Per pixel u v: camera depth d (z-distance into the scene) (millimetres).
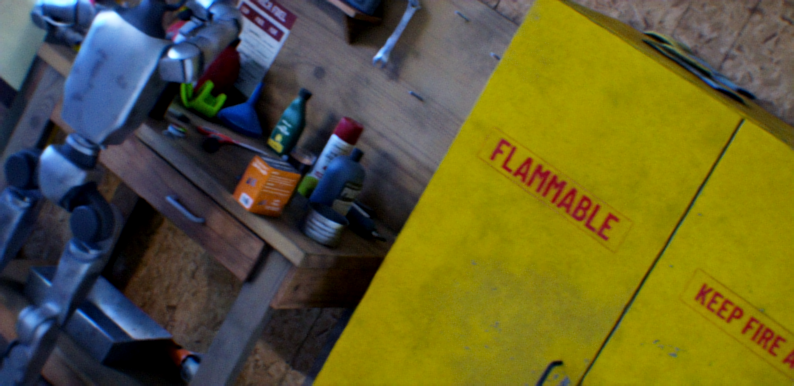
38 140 3891
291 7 4192
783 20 3519
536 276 3240
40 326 3550
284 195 3532
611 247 3158
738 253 3018
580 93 3213
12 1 4998
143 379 3972
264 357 4208
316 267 3498
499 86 3310
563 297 3206
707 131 3065
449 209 3356
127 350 3975
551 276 3223
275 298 3484
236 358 3530
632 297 3135
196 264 4345
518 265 3263
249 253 3504
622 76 3166
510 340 3262
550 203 3234
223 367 3547
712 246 3047
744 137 3025
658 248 3105
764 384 2974
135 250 4463
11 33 4991
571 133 3218
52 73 3878
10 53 4987
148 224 4444
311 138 4133
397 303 3408
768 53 3534
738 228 3021
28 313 3568
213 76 4103
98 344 3922
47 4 3578
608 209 3166
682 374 3062
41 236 4659
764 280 2987
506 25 3854
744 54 3564
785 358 2955
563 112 3230
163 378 4042
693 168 3076
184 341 4352
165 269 4402
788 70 3507
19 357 3577
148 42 3385
